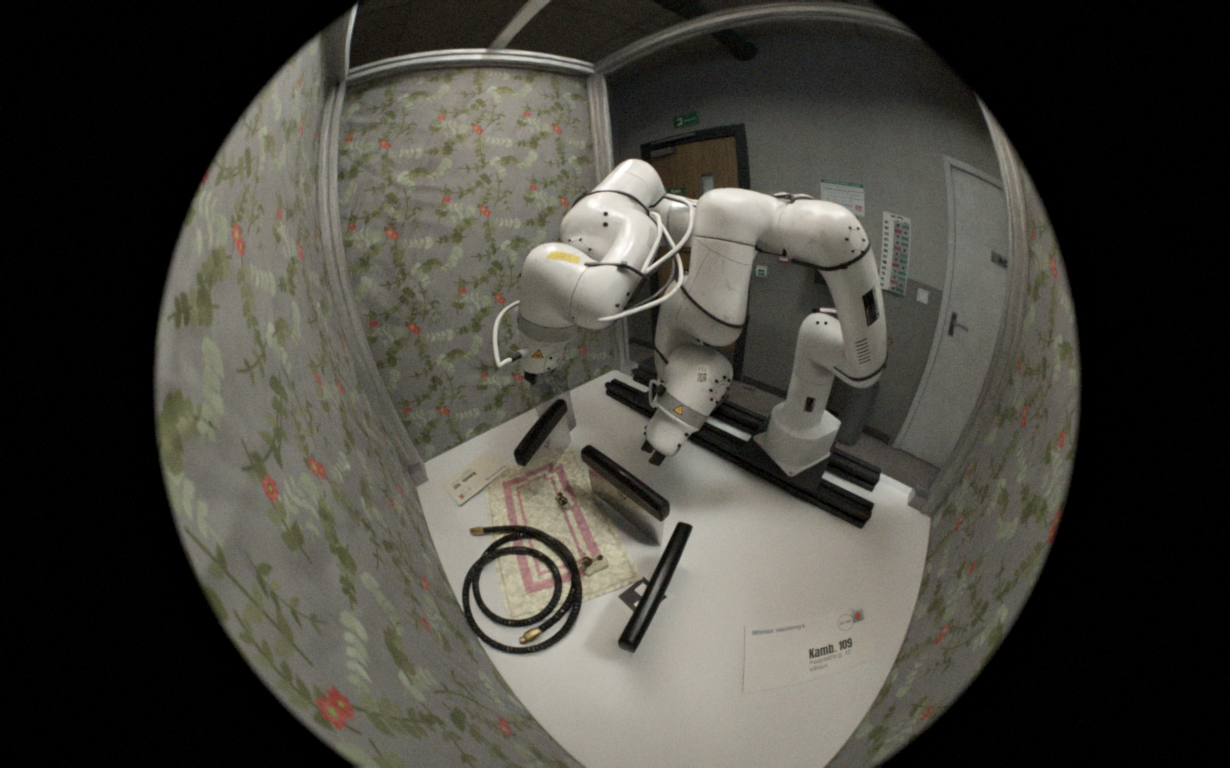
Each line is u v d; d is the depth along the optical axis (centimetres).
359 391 40.6
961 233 59.6
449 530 46.3
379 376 49.1
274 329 12.8
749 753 10.1
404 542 29.2
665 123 179.2
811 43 53.0
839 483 47.0
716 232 28.4
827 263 22.7
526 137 51.2
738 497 49.7
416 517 42.3
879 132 70.4
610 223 30.3
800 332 41.8
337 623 7.0
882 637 17.6
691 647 27.5
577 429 72.6
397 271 46.0
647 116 185.9
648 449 45.1
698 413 38.4
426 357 57.0
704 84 133.6
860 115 72.5
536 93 45.8
